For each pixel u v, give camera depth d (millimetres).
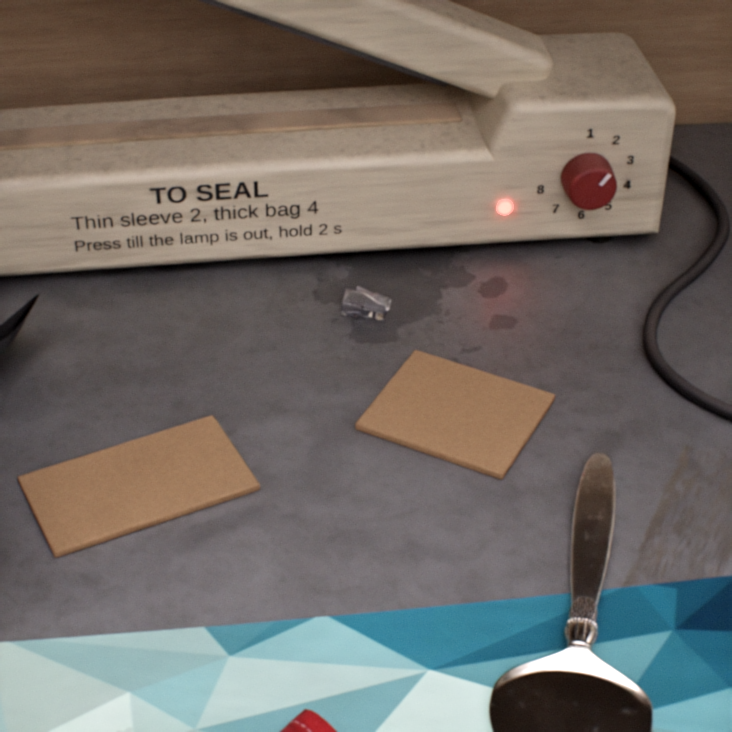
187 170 690
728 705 515
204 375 664
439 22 684
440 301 712
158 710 511
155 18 775
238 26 785
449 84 760
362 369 669
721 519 594
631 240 758
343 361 674
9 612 548
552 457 623
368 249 731
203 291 716
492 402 646
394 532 587
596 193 708
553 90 701
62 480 602
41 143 703
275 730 506
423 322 698
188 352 678
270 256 726
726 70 842
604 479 605
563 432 636
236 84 806
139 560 572
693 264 732
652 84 709
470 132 720
